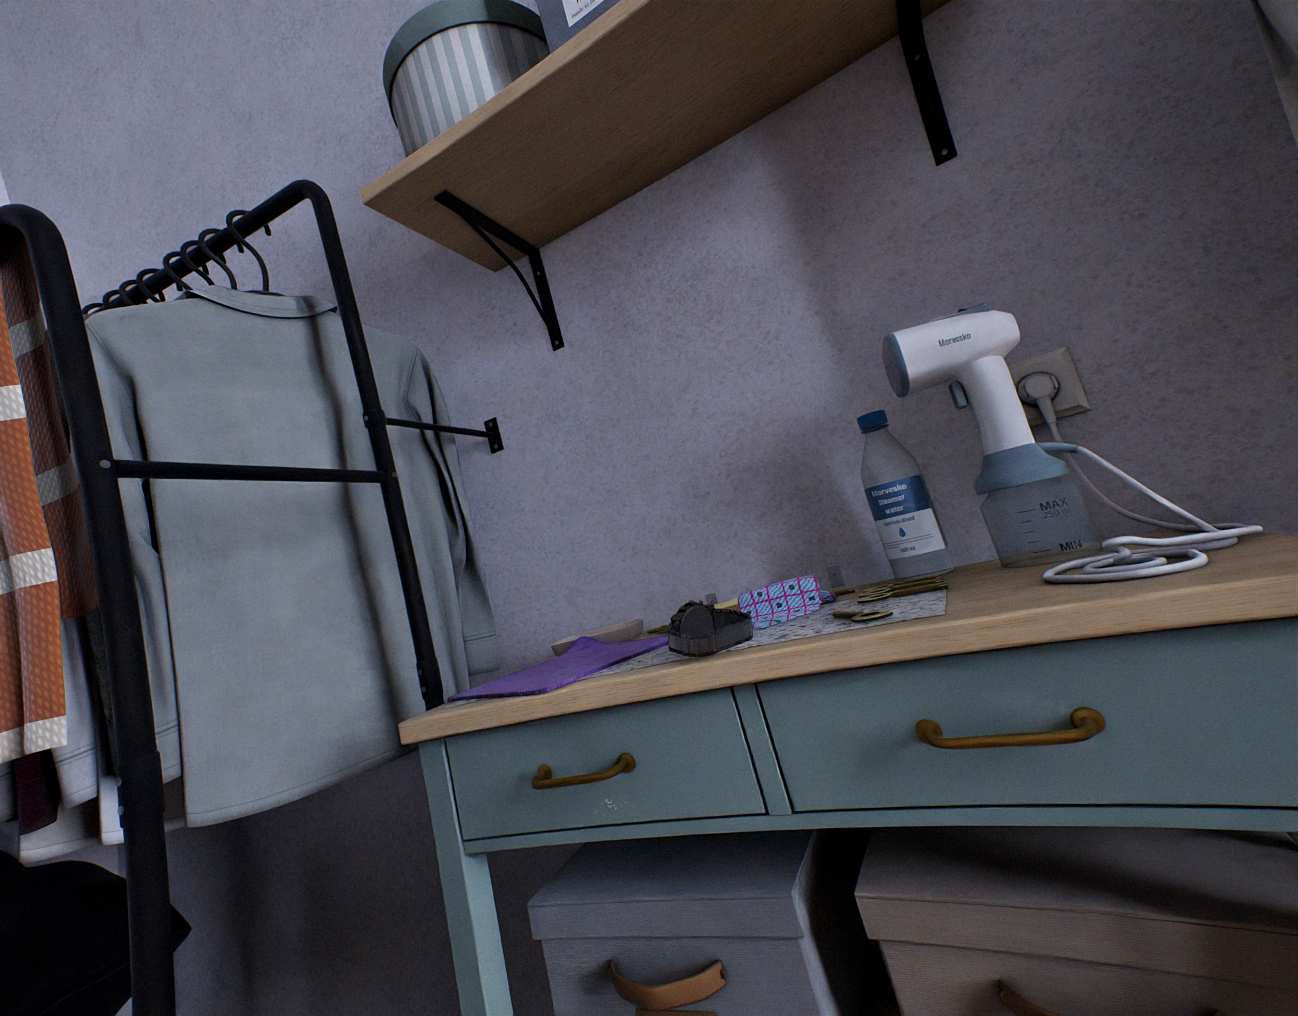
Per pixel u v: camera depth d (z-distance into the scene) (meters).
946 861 0.617
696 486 1.040
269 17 1.478
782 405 0.980
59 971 1.106
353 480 0.896
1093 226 0.826
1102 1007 0.528
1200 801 0.451
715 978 0.644
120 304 1.217
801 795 0.556
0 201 1.897
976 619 0.489
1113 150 0.821
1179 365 0.790
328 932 1.378
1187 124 0.796
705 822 0.595
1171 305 0.794
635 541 1.087
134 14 1.671
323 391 1.065
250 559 0.935
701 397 1.038
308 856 1.411
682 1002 0.639
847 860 0.822
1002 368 0.729
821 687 0.548
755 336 1.000
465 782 0.713
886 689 0.527
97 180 1.752
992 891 0.563
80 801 0.903
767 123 0.999
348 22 1.380
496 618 1.213
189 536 0.902
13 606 0.686
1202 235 0.786
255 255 1.079
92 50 1.743
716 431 1.026
